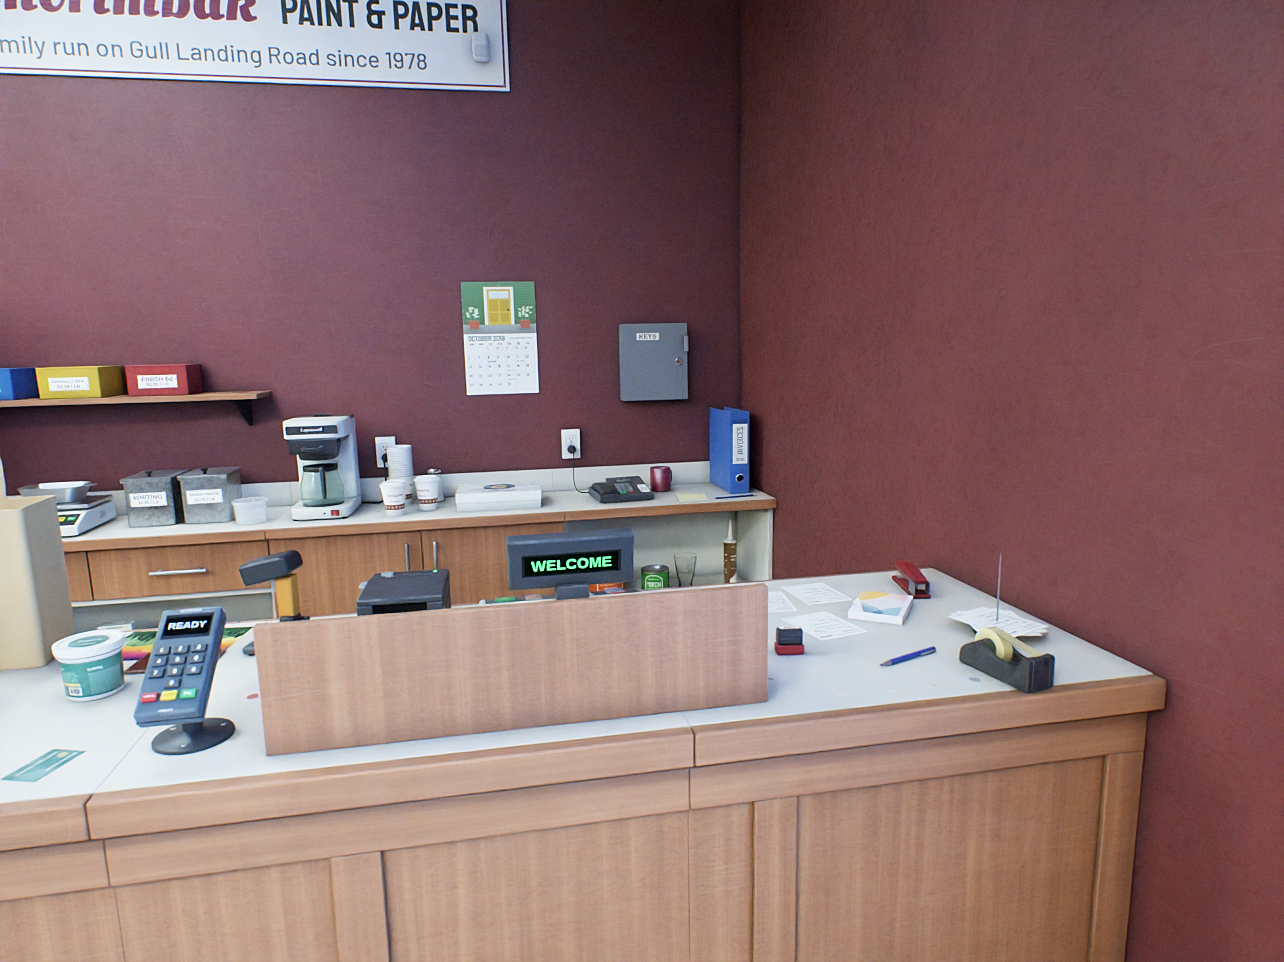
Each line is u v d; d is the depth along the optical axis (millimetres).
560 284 3203
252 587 2758
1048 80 1530
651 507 2958
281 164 2943
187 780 1085
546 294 3199
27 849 1060
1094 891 1426
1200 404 1247
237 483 2953
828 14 2415
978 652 1380
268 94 2898
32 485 2823
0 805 1034
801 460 2801
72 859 1073
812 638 1554
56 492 2746
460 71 2995
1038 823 1384
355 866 1151
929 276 1961
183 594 2736
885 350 2190
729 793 1246
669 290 3290
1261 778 1181
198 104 2862
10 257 2828
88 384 2761
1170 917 1356
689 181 3234
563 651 1201
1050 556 1596
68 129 2799
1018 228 1636
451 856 1188
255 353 3031
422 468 3218
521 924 1228
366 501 3179
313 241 3006
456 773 1122
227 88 2871
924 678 1359
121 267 2899
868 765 1286
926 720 1254
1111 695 1314
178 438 3028
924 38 1927
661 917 1273
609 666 1219
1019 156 1621
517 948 1234
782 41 2766
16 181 2795
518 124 3076
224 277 2968
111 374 2857
